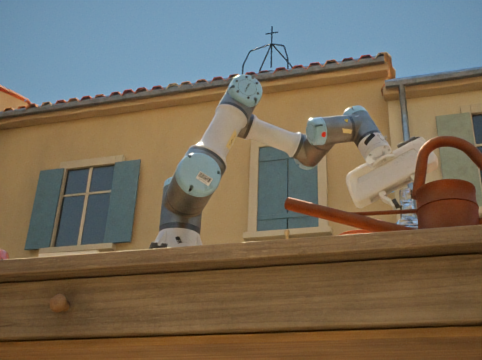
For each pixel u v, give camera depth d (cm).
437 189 111.9
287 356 112.8
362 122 144.7
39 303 116.0
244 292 105.7
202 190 123.9
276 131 150.1
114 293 112.5
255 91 138.6
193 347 108.5
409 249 98.2
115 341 110.7
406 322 96.2
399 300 97.9
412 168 135.7
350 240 100.7
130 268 111.2
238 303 105.1
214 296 106.9
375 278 100.5
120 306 111.1
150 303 109.7
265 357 114.2
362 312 98.7
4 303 118.2
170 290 109.7
